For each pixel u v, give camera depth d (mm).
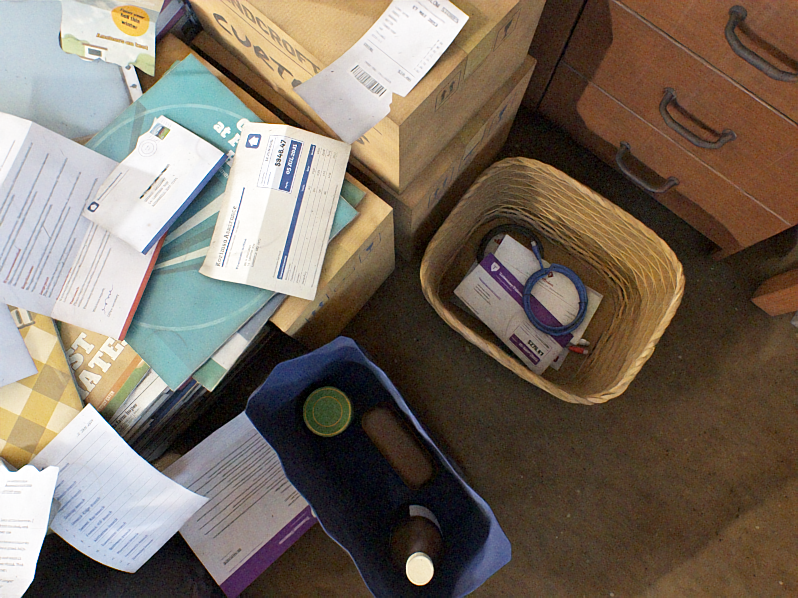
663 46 738
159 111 758
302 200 731
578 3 776
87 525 749
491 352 855
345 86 606
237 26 726
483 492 1001
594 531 988
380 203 756
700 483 1003
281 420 898
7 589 645
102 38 739
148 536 777
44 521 672
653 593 969
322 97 593
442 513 993
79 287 714
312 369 830
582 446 1015
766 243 1085
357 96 606
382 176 785
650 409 1027
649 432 1020
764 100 701
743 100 721
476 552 807
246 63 826
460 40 622
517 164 917
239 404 1031
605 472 1007
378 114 605
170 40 802
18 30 734
